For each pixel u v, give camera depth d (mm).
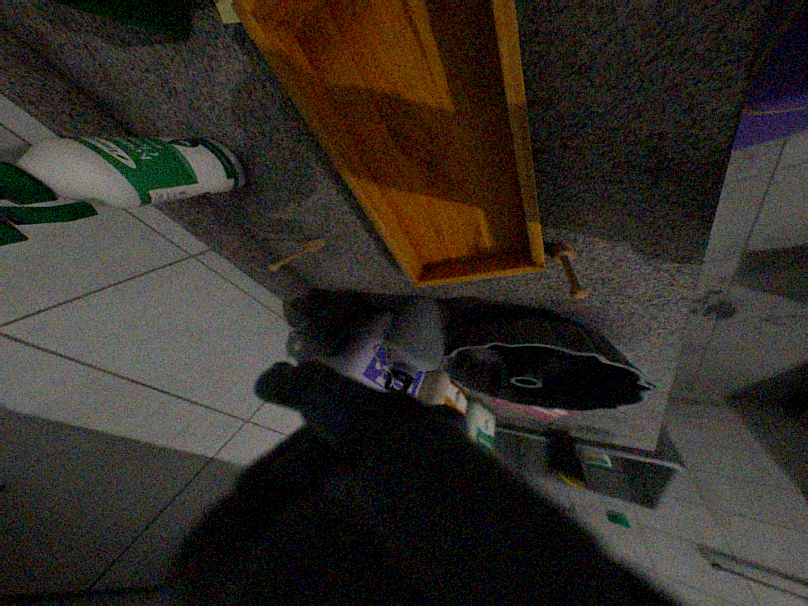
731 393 1405
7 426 204
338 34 159
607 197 191
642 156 165
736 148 548
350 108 191
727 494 1143
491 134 175
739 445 1258
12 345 214
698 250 201
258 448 352
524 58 147
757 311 966
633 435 547
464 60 149
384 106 183
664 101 143
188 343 314
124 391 261
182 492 279
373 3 143
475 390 419
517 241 238
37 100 243
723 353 1190
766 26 331
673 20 121
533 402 392
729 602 926
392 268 346
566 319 316
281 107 216
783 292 879
